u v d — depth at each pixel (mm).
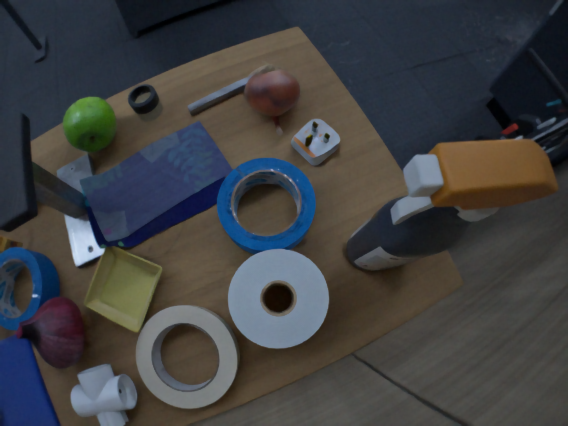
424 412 141
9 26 1791
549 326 139
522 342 145
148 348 311
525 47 1073
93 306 329
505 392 113
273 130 414
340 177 395
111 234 359
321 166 399
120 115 423
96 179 380
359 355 313
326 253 367
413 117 1471
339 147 407
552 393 88
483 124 1479
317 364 331
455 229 204
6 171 231
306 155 388
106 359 327
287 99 369
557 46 906
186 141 406
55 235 370
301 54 455
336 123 418
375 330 342
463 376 154
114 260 355
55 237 369
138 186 387
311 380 305
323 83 438
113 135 384
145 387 319
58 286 347
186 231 374
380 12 1712
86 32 1678
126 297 343
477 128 1466
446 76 1564
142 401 314
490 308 229
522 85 1203
